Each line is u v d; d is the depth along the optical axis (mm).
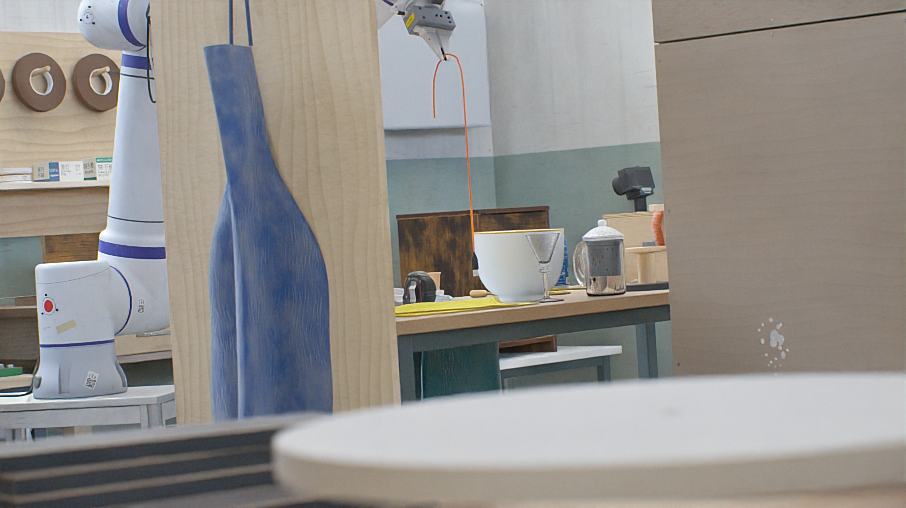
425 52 7455
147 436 1576
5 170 6243
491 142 7911
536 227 7168
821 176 3813
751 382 1220
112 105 6568
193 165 3973
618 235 4153
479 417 1109
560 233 4138
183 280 4012
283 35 3778
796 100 3842
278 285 3807
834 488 877
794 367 3877
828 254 3812
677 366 4065
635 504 968
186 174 3988
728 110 3948
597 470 877
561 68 7657
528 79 7771
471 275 6939
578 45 7596
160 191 4610
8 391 5671
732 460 871
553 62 7682
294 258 3787
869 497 959
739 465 871
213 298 3906
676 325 4061
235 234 3710
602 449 923
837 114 3783
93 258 6004
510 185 7861
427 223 7041
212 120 3927
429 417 1127
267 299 3795
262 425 1607
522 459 904
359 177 3662
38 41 6447
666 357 7396
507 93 7847
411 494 918
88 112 6572
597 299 4032
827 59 3791
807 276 3846
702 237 4006
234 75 3725
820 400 1085
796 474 873
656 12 4053
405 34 7383
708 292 4003
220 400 3929
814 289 3837
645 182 6631
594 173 7577
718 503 956
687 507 959
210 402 3976
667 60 4041
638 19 7400
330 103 3703
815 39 3806
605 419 1056
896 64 3693
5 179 6247
